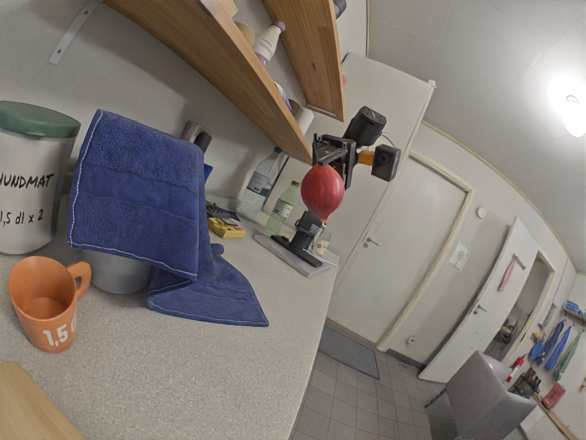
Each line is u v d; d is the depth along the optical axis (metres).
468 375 1.001
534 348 1.263
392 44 1.132
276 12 0.417
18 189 0.073
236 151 0.734
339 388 1.250
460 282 1.794
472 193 1.737
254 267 0.449
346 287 2.203
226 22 0.195
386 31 1.030
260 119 0.624
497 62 0.613
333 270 0.754
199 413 0.116
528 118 0.751
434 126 1.821
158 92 0.349
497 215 1.658
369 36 1.161
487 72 0.764
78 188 0.105
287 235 0.926
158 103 0.366
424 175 1.961
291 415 0.153
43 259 0.092
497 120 1.082
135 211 0.146
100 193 0.120
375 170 0.408
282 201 0.783
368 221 1.060
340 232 1.099
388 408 1.153
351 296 2.189
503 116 0.986
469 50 0.719
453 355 1.606
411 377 1.669
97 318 0.134
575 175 0.534
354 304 2.181
